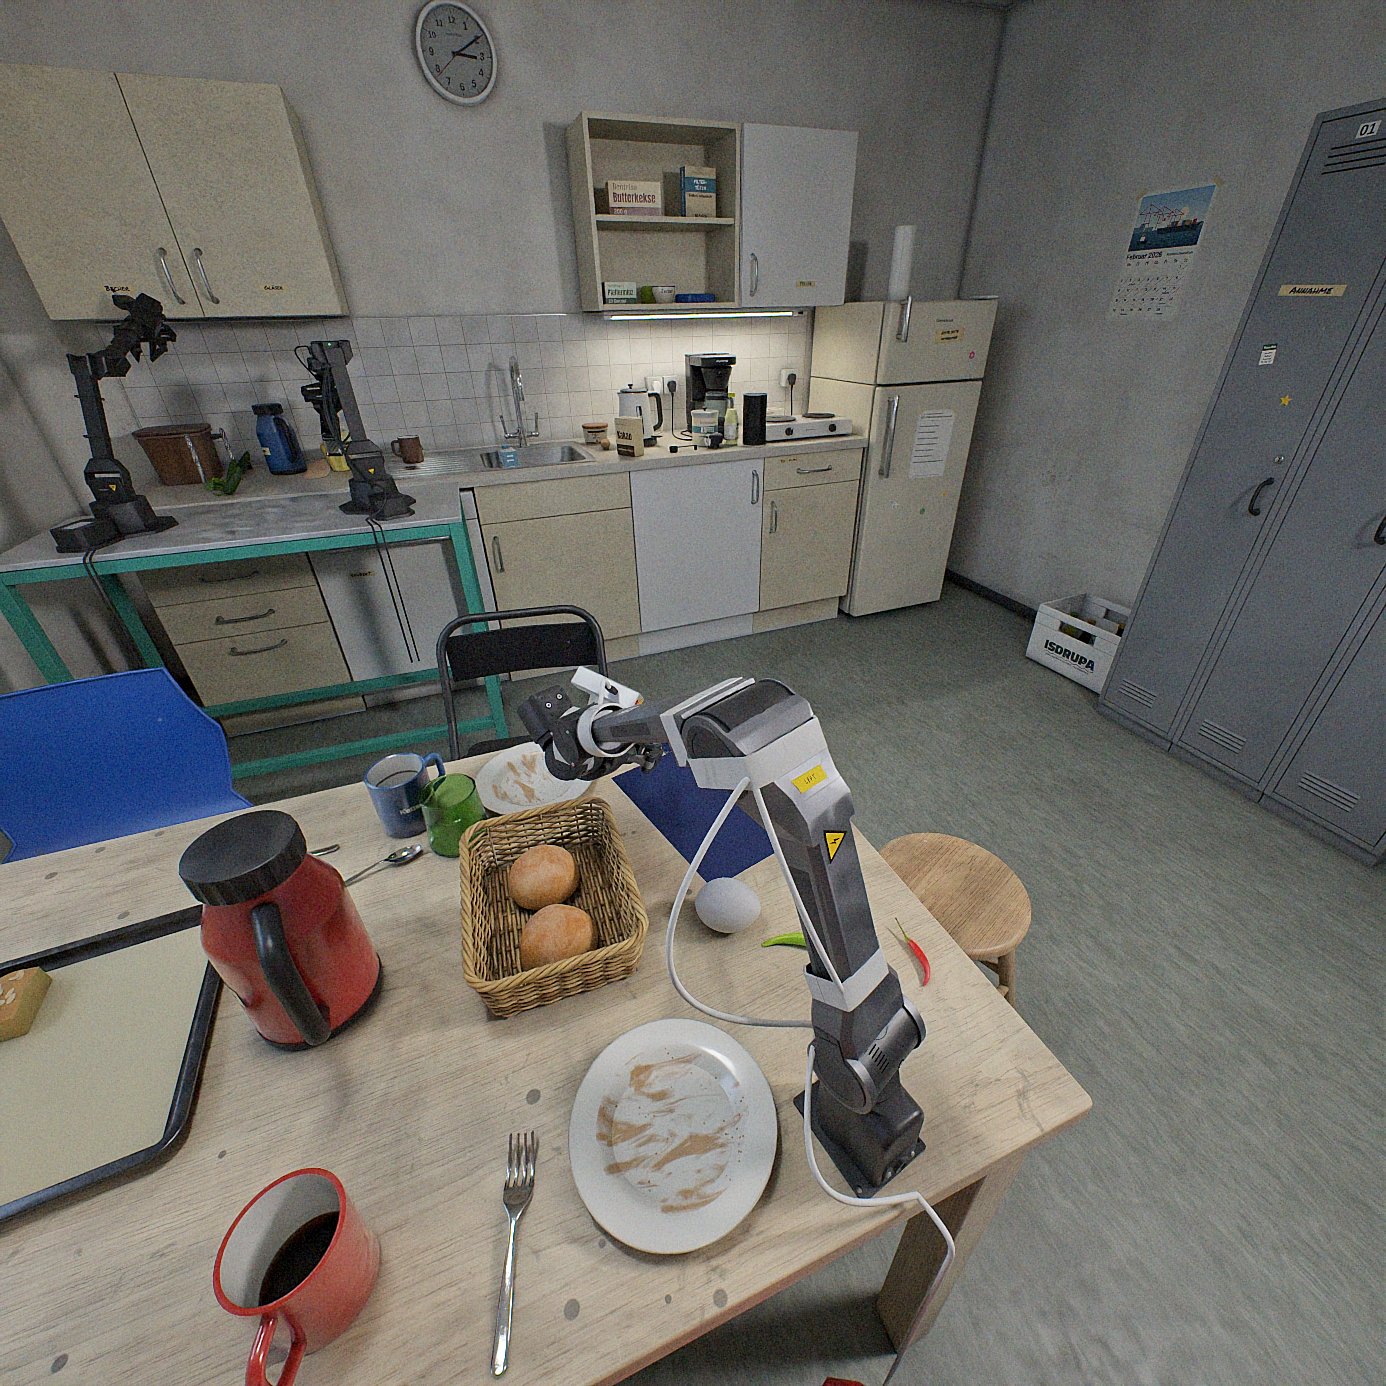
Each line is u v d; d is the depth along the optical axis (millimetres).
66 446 2251
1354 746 1740
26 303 2050
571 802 846
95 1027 664
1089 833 1909
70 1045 648
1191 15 2100
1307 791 1866
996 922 1113
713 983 697
